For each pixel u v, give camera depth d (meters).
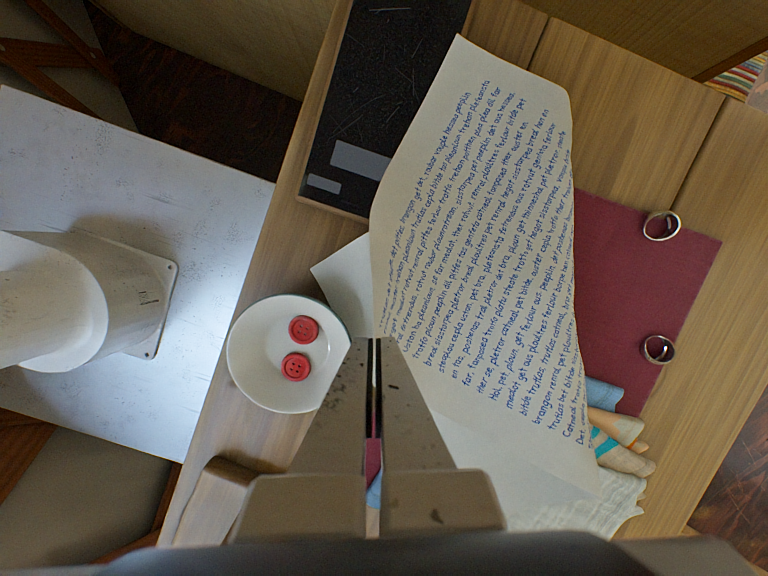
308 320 0.198
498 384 0.157
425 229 0.167
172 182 0.328
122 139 0.322
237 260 0.340
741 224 0.203
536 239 0.166
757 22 0.284
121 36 0.947
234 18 0.637
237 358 0.191
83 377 0.357
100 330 0.272
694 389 0.219
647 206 0.201
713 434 0.223
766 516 1.186
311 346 0.204
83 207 0.331
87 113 0.780
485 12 0.185
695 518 1.185
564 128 0.175
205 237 0.336
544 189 0.169
